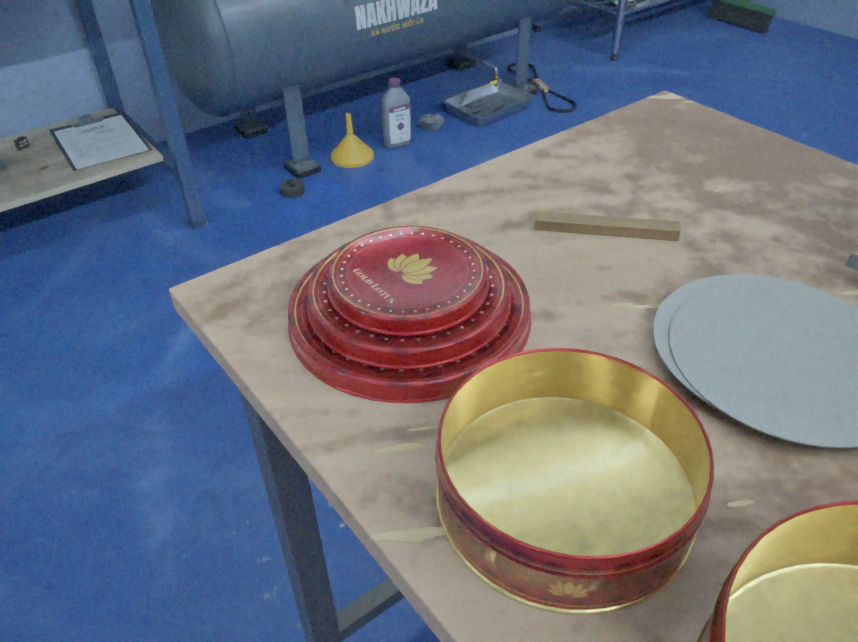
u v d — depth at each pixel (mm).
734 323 595
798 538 417
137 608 1288
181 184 2131
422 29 2432
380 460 513
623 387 519
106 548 1381
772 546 410
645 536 457
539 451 510
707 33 3415
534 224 739
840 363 557
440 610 428
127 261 2094
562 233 726
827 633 408
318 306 591
